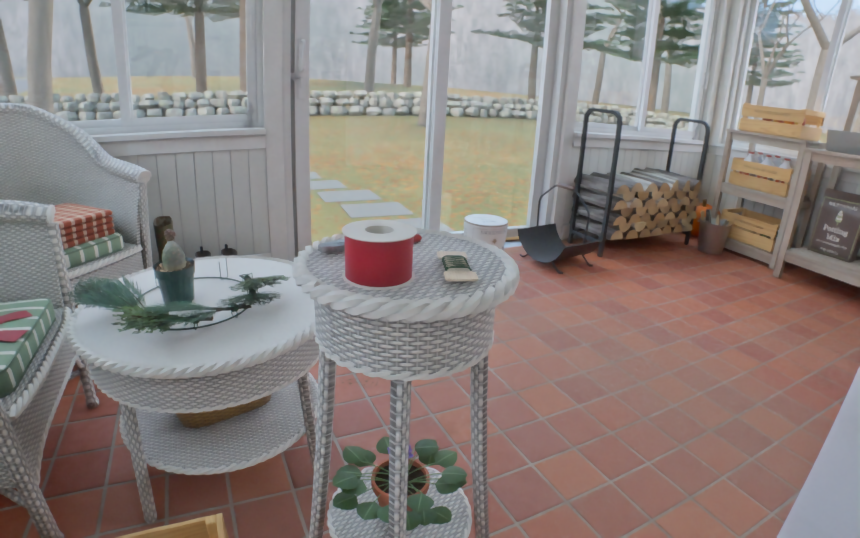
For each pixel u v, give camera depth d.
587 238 3.153
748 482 1.216
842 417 0.598
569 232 3.308
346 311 0.580
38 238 1.181
